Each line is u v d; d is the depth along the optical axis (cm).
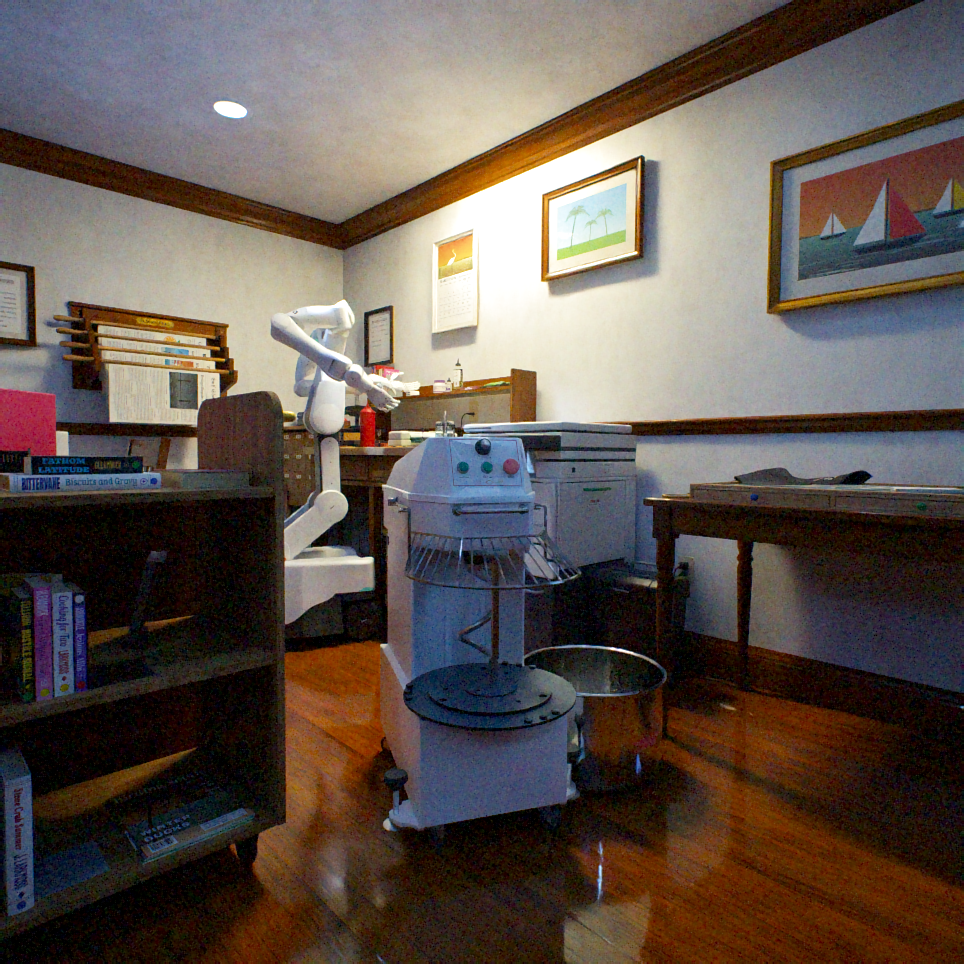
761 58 231.8
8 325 316.5
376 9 222.0
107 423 350.0
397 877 130.6
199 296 381.0
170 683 116.3
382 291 412.6
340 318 280.4
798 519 165.0
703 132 250.9
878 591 210.7
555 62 251.2
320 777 170.5
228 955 110.1
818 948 112.6
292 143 318.9
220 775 148.4
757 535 172.8
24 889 104.2
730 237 244.1
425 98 277.5
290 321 269.2
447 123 298.4
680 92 255.1
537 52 245.1
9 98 280.0
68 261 334.8
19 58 251.3
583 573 249.6
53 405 189.9
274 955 110.1
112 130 307.3
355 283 435.6
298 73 259.9
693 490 186.5
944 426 195.8
